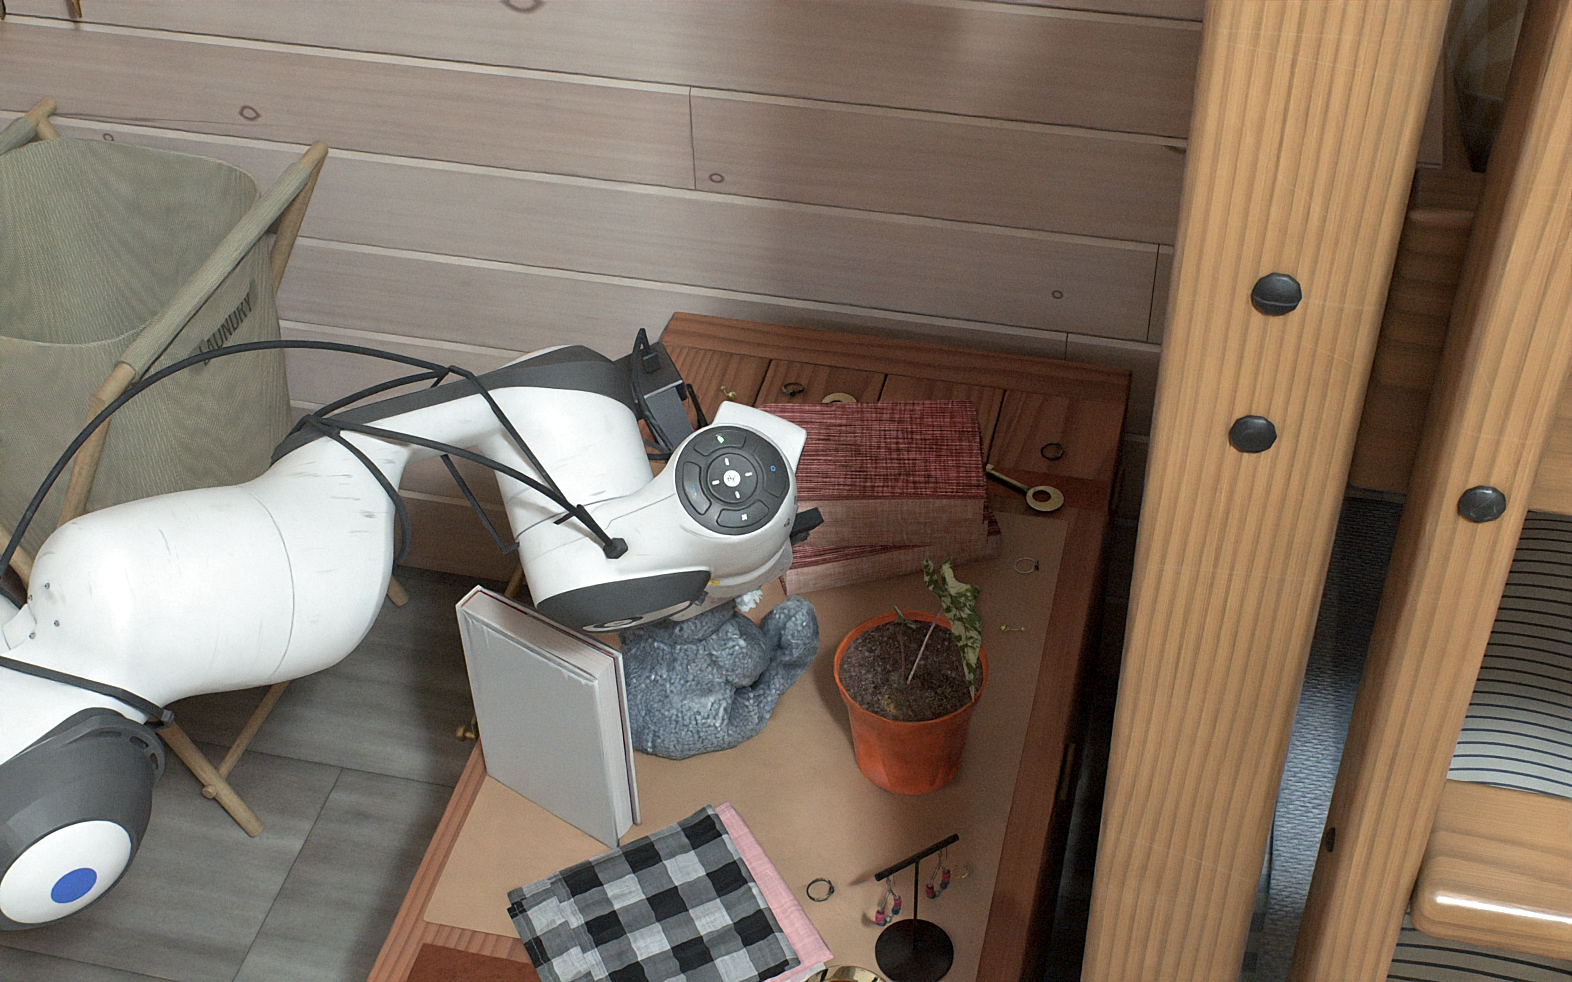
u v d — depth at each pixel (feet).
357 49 6.661
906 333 6.887
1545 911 2.447
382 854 7.256
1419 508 2.176
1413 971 4.506
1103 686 7.741
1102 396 6.452
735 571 4.227
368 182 7.022
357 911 7.076
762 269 6.856
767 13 6.197
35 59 7.021
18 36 6.971
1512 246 1.869
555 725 4.971
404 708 7.769
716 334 6.751
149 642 3.341
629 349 7.240
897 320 6.860
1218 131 2.065
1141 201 6.317
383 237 7.172
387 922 7.037
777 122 6.450
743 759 5.388
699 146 6.585
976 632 4.700
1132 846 2.844
